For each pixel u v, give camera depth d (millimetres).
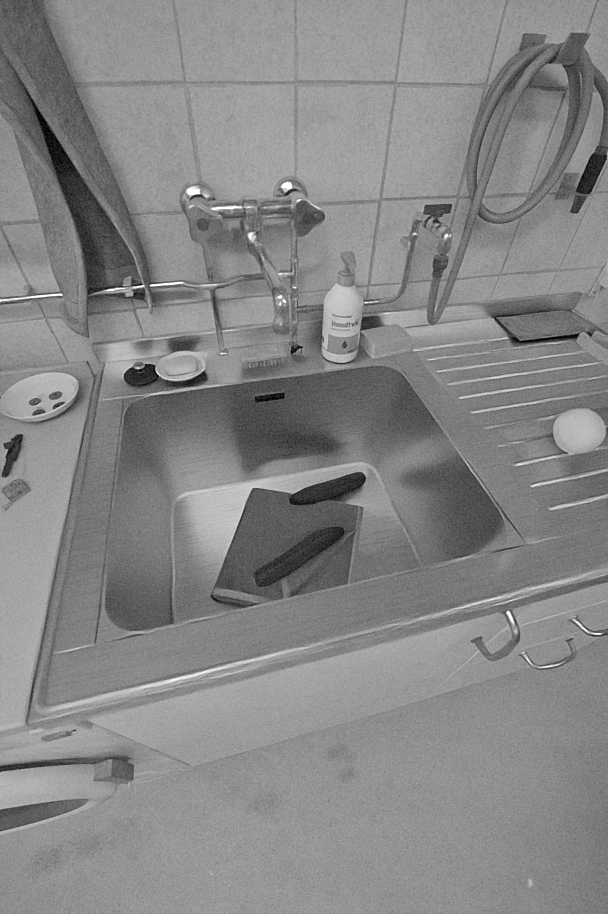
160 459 779
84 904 853
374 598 441
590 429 558
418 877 892
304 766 1036
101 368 735
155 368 716
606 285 895
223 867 900
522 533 502
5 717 357
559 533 509
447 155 649
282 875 893
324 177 631
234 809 973
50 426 629
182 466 821
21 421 637
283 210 584
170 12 463
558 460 599
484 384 731
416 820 962
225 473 866
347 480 858
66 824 945
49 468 568
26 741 461
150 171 572
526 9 535
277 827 951
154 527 695
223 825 952
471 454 598
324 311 709
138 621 525
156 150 556
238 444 817
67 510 520
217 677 384
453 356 792
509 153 669
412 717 1116
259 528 790
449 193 694
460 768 1035
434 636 563
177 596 714
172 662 392
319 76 539
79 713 366
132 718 501
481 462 587
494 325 877
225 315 760
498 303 874
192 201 522
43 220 545
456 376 747
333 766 1036
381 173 646
